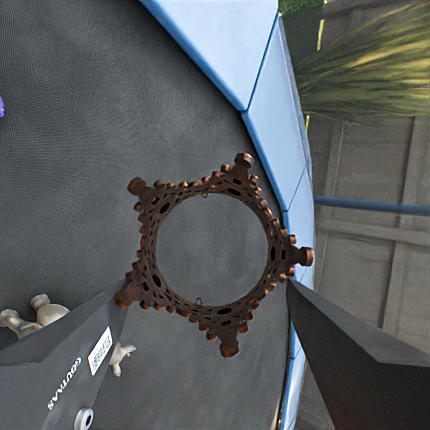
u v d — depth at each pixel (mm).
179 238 391
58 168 236
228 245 518
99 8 247
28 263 225
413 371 55
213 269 483
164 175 348
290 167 668
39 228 229
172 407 432
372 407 68
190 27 305
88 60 245
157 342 380
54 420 72
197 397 496
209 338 110
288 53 535
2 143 199
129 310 328
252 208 153
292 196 713
